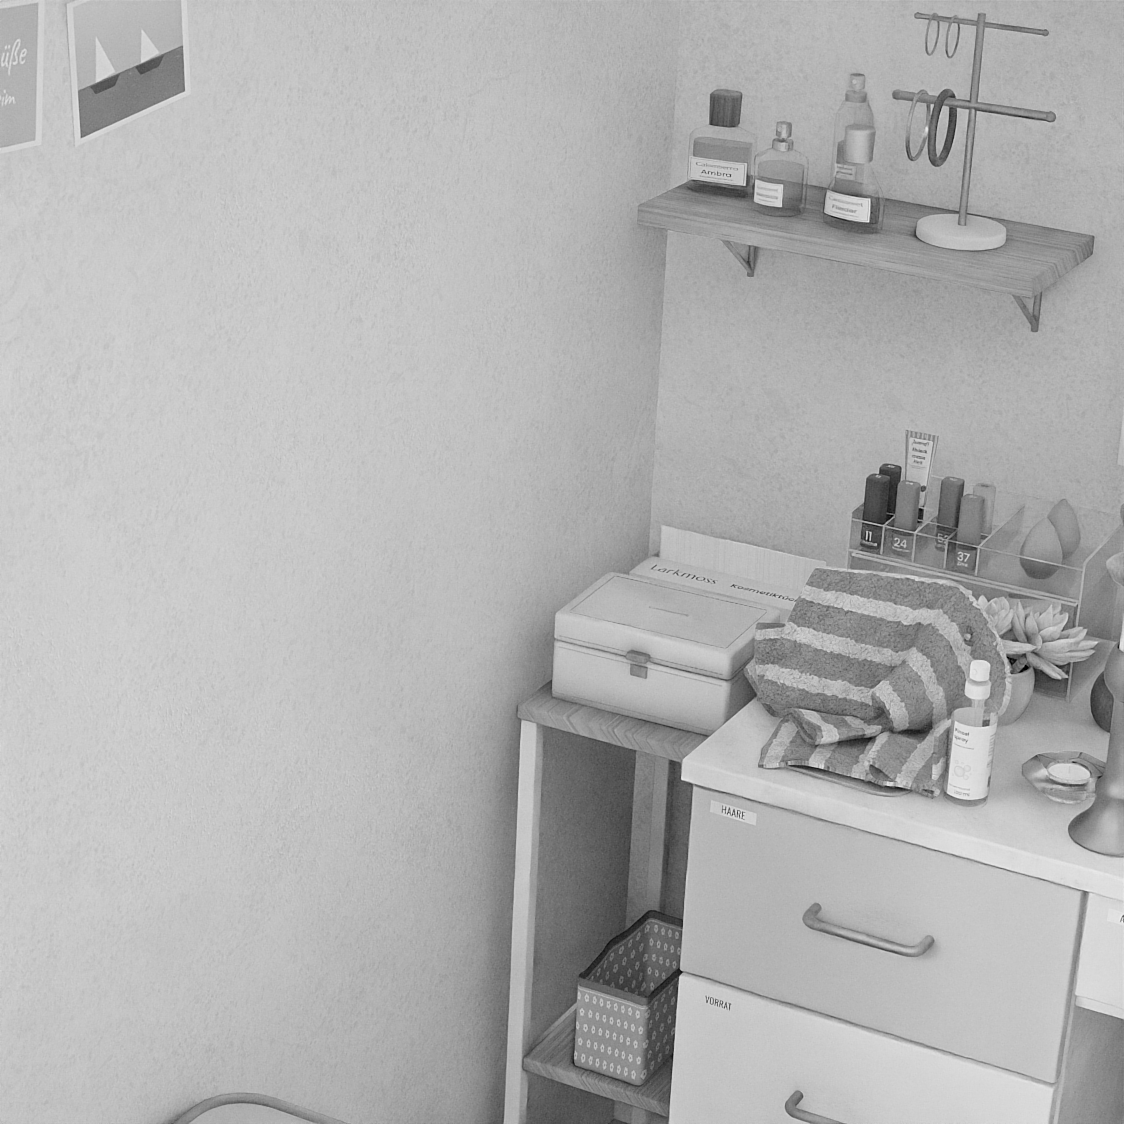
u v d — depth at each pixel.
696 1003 2.744
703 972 2.727
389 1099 2.937
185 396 2.307
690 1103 2.790
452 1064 3.050
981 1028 2.595
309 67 2.351
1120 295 2.811
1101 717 2.705
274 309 2.393
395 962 2.875
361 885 2.772
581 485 2.995
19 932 2.277
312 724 2.615
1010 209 2.836
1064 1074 2.591
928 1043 2.629
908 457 2.881
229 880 2.549
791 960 2.672
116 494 2.254
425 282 2.606
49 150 2.074
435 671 2.803
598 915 3.303
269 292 2.380
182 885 2.480
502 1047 3.154
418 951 2.915
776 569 2.994
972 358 2.913
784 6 2.878
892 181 2.888
